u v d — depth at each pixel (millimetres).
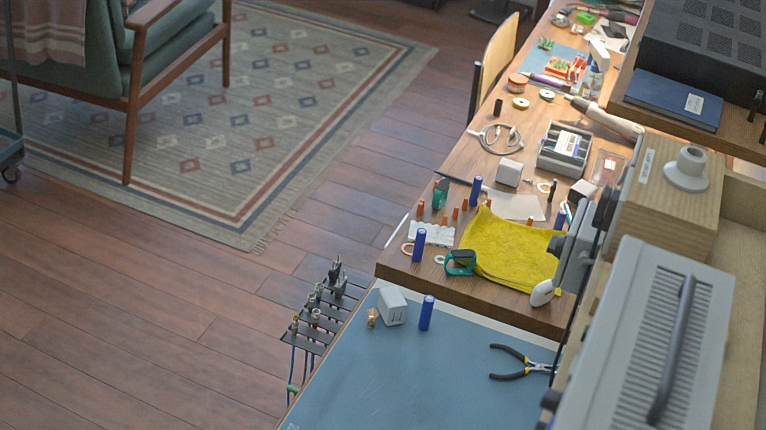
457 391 1372
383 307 1466
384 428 1295
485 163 1909
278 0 4213
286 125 3298
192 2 3113
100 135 3097
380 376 1378
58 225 2679
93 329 2352
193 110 3304
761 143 1205
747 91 1275
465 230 1696
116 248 2633
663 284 821
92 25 2512
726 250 1155
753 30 1399
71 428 2071
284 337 1423
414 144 3315
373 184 3073
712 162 1142
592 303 1012
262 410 2218
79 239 2641
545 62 2345
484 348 1456
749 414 913
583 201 1255
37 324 2331
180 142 3122
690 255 1046
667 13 1386
